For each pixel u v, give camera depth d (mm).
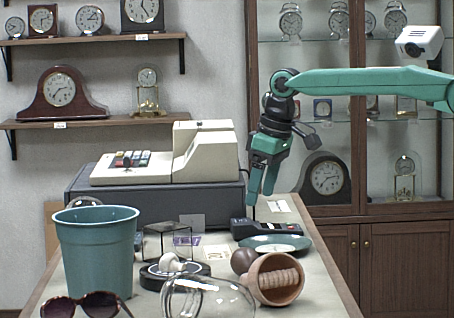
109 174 2293
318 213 4031
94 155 4347
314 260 2002
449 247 4074
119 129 4332
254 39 3905
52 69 4100
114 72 4290
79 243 1699
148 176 2287
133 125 4331
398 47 2095
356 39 3918
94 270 1712
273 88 1759
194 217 2273
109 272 1719
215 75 4307
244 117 4342
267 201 2615
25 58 4266
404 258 4080
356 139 3985
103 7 4242
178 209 2271
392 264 4082
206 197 2269
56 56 4270
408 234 4063
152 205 2268
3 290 4436
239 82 4315
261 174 1762
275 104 1764
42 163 4345
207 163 2286
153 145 4349
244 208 2276
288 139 1796
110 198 2262
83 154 4345
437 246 4076
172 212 2272
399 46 2091
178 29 4268
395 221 4063
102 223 1685
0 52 4258
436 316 4123
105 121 4099
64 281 1896
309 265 1965
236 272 1874
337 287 1809
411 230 4056
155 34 4047
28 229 4393
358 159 3999
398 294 4105
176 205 2269
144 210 2269
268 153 1753
